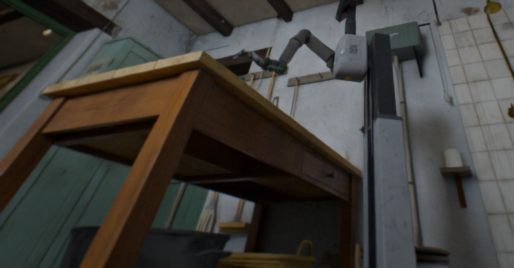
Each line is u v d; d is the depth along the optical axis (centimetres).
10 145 192.2
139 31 293.8
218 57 317.7
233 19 337.8
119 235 55.1
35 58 379.9
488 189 150.4
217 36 348.3
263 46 302.8
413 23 222.4
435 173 165.1
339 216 167.6
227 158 125.2
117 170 220.1
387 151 101.5
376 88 121.4
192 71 82.5
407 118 193.4
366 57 135.0
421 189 162.1
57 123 91.7
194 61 80.6
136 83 91.2
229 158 126.2
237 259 111.7
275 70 124.3
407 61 225.0
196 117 77.5
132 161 116.5
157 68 84.3
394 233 85.0
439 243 143.5
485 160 159.7
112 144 101.2
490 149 162.5
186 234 78.2
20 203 169.5
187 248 77.7
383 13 271.6
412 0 270.3
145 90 86.9
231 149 128.5
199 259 79.1
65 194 189.0
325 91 233.3
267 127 109.2
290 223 174.6
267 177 123.6
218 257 86.1
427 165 169.4
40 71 235.0
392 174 96.5
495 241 135.8
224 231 179.9
